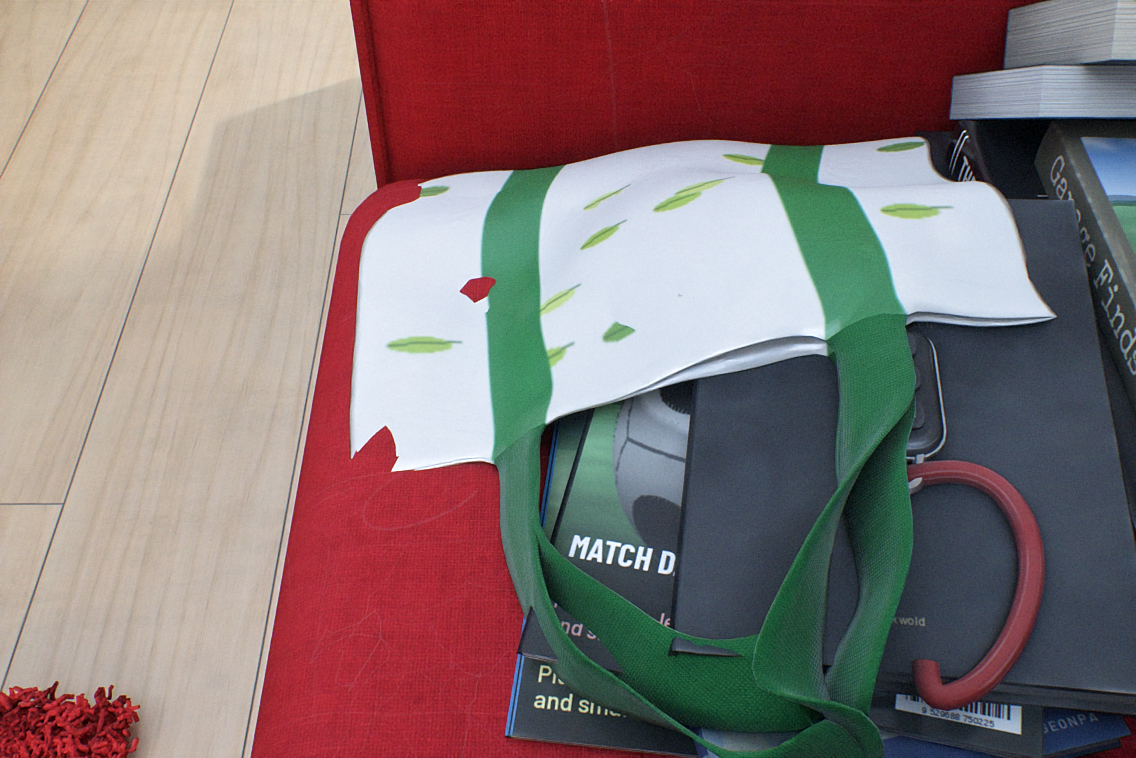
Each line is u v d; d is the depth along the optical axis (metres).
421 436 0.459
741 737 0.357
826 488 0.382
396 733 0.376
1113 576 0.351
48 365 1.049
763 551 0.371
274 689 0.402
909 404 0.366
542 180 0.551
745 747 0.355
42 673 0.847
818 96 0.570
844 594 0.358
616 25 0.538
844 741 0.319
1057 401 0.393
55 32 1.415
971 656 0.341
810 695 0.332
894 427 0.374
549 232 0.527
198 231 1.173
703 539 0.376
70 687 0.840
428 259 0.524
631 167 0.535
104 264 1.139
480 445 0.453
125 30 1.419
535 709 0.377
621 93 0.568
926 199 0.450
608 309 0.458
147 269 1.135
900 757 0.350
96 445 0.989
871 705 0.353
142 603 0.887
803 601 0.335
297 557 0.437
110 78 1.351
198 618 0.879
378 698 0.384
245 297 1.111
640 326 0.443
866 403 0.382
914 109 0.577
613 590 0.388
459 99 0.569
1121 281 0.425
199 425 1.005
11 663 0.852
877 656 0.321
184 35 1.413
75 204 1.199
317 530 0.437
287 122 1.298
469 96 0.568
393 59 0.556
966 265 0.426
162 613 0.881
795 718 0.337
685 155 0.532
